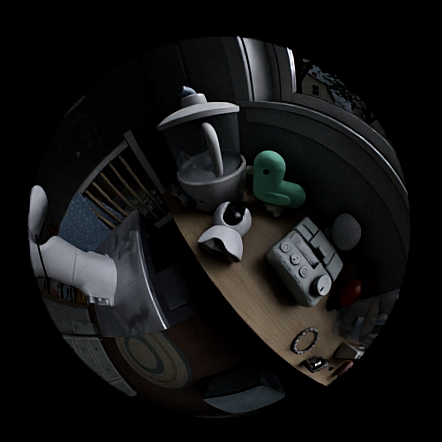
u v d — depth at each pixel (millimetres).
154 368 307
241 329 572
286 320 134
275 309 152
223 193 217
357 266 123
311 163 173
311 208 253
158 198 721
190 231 265
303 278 124
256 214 259
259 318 150
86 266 120
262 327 139
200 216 282
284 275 148
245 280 192
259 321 147
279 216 246
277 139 206
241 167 203
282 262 146
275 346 108
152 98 422
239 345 497
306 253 140
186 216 290
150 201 691
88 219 362
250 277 193
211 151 112
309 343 84
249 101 144
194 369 369
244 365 371
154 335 563
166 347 500
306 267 128
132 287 189
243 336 537
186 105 99
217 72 94
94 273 138
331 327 82
